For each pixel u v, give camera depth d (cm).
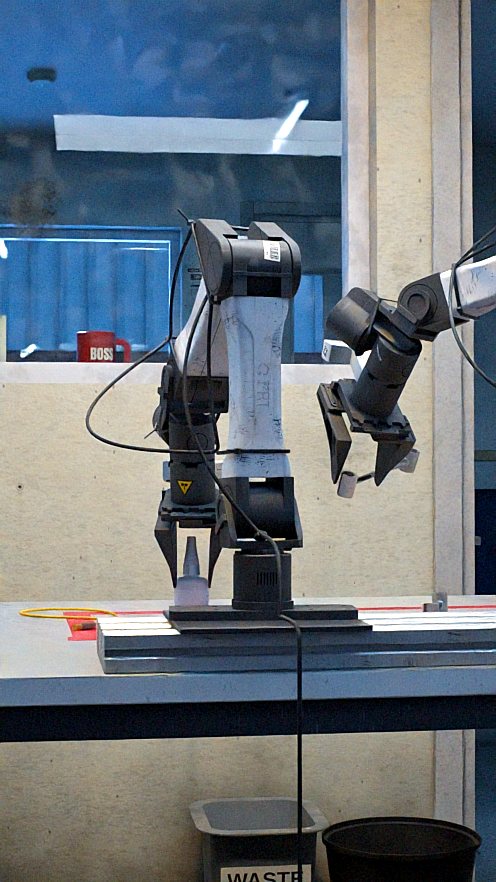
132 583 284.7
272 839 257.8
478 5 463.2
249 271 157.7
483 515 529.1
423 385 292.7
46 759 282.0
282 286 158.7
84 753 282.9
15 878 280.8
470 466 293.4
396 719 150.9
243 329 157.6
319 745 288.7
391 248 292.4
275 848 257.9
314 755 288.5
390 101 293.0
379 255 292.1
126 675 146.1
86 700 145.3
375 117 293.5
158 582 285.4
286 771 287.7
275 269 158.6
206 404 183.7
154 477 285.7
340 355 192.0
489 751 483.9
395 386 184.5
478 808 402.3
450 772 290.2
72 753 282.6
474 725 152.1
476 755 477.3
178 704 147.6
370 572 290.6
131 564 284.8
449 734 290.3
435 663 151.8
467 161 294.6
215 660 148.5
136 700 146.0
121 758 283.8
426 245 293.4
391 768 290.4
